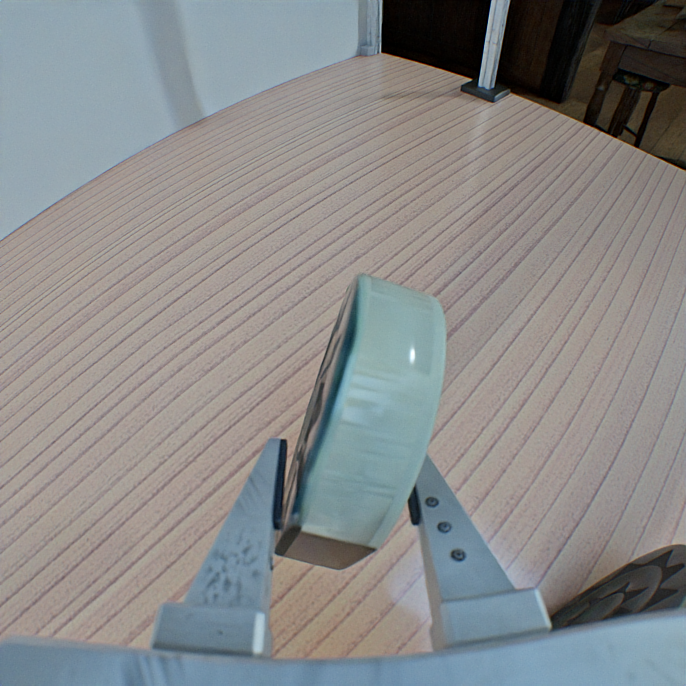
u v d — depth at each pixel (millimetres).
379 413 103
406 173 434
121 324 332
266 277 353
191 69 480
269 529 100
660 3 1348
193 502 247
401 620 204
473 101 549
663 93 2509
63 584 214
